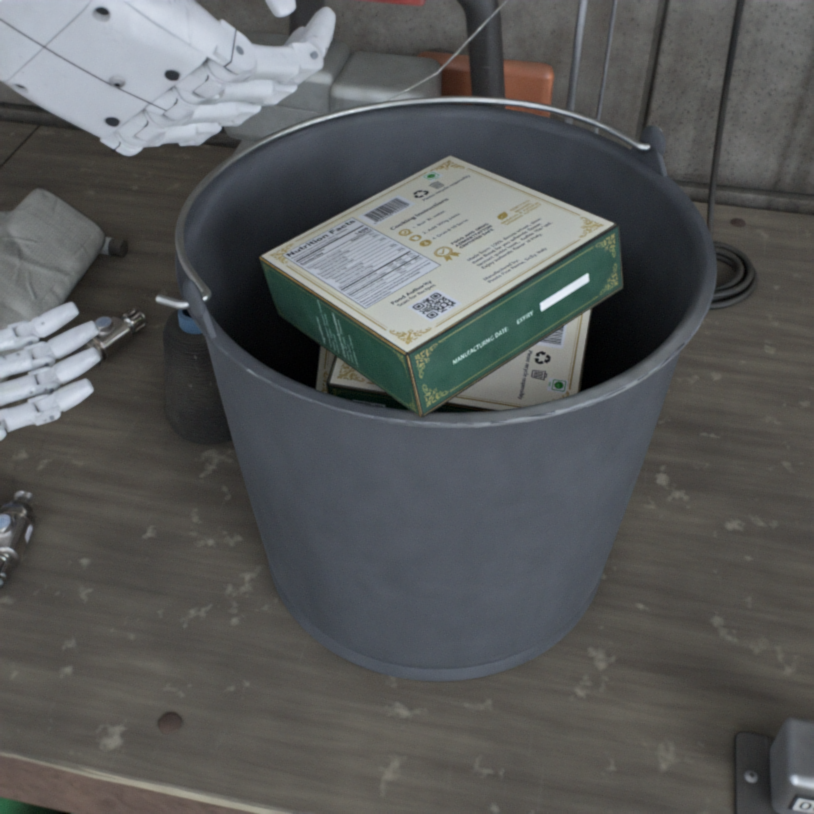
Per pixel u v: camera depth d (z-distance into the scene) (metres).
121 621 0.697
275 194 0.646
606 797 0.609
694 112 1.016
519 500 0.520
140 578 0.722
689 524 0.757
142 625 0.695
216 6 1.048
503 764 0.624
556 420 0.480
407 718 0.646
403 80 0.884
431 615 0.597
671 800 0.608
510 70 0.918
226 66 0.381
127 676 0.667
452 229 0.507
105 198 1.067
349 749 0.631
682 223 0.579
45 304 0.880
